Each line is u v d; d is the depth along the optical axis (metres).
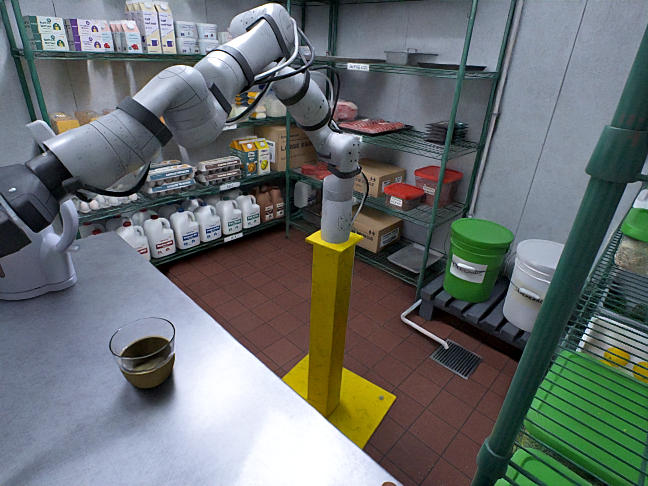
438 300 2.010
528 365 0.378
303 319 2.078
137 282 0.799
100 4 1.868
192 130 0.488
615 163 0.276
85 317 0.689
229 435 0.494
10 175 0.390
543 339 0.358
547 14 1.754
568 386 0.755
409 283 2.464
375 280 2.476
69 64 1.863
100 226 2.158
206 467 0.454
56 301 0.727
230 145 2.580
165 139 0.464
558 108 1.837
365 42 2.481
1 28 1.637
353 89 2.662
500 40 1.925
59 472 0.438
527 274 1.696
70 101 1.920
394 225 2.520
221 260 2.607
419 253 2.495
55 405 0.519
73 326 0.666
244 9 2.427
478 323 1.902
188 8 2.178
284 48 0.673
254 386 0.569
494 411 1.589
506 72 1.924
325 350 1.352
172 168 2.185
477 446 1.439
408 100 2.390
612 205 0.292
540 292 1.679
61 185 0.399
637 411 0.706
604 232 0.304
